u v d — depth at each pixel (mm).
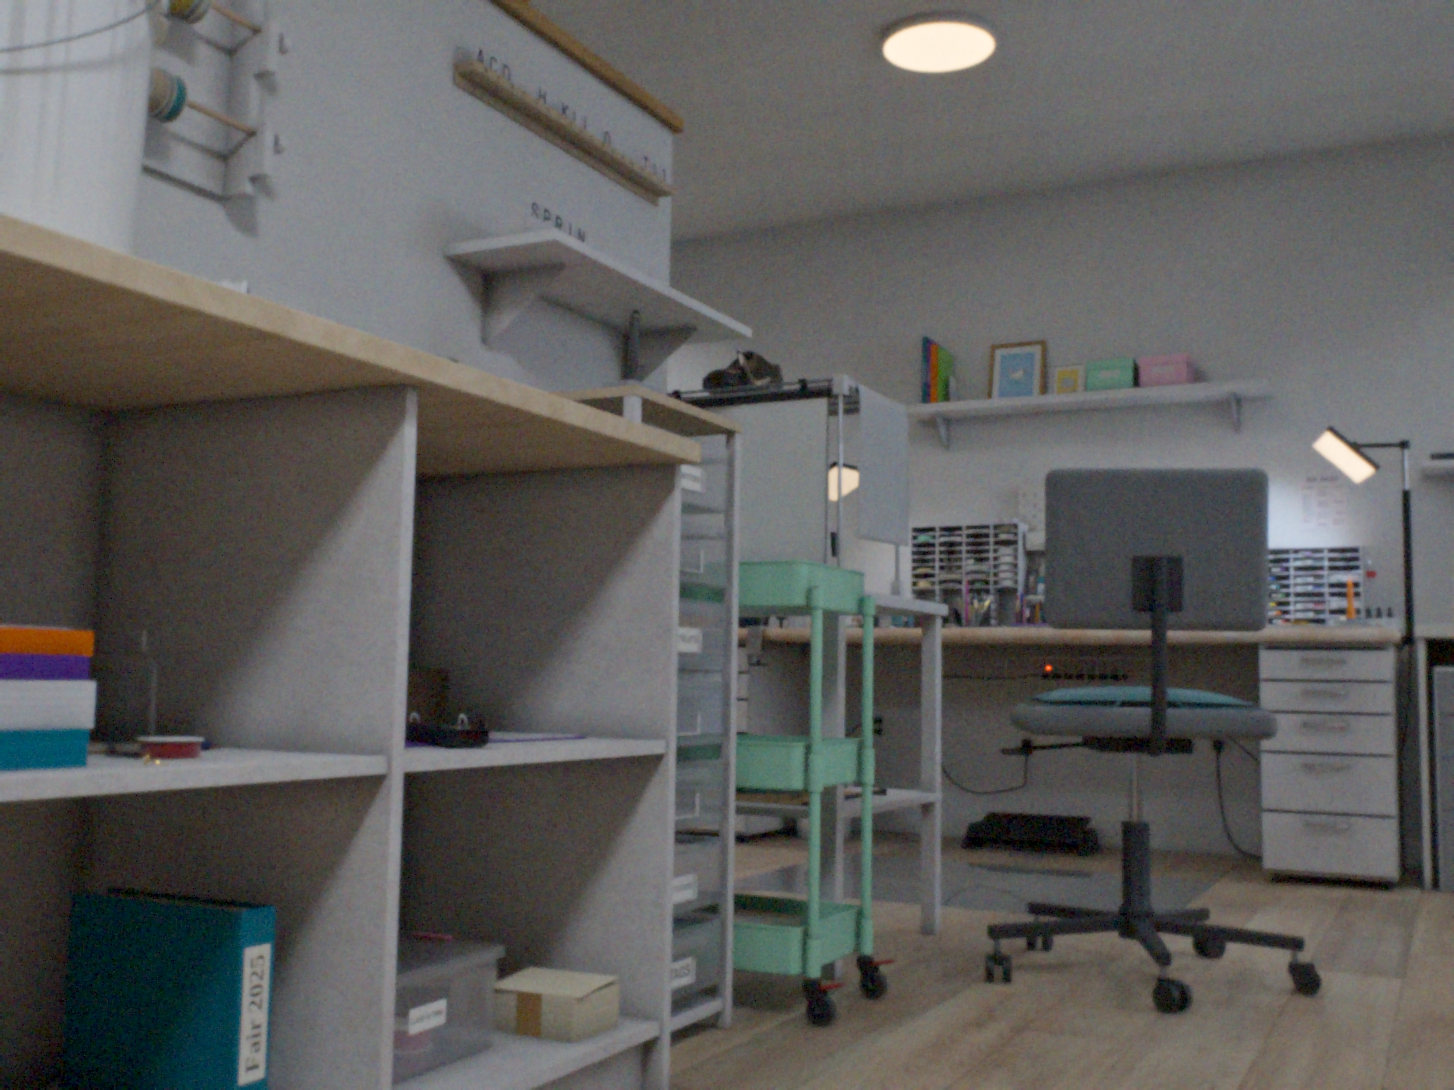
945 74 4445
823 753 2497
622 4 4022
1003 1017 2463
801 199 5618
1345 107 4643
